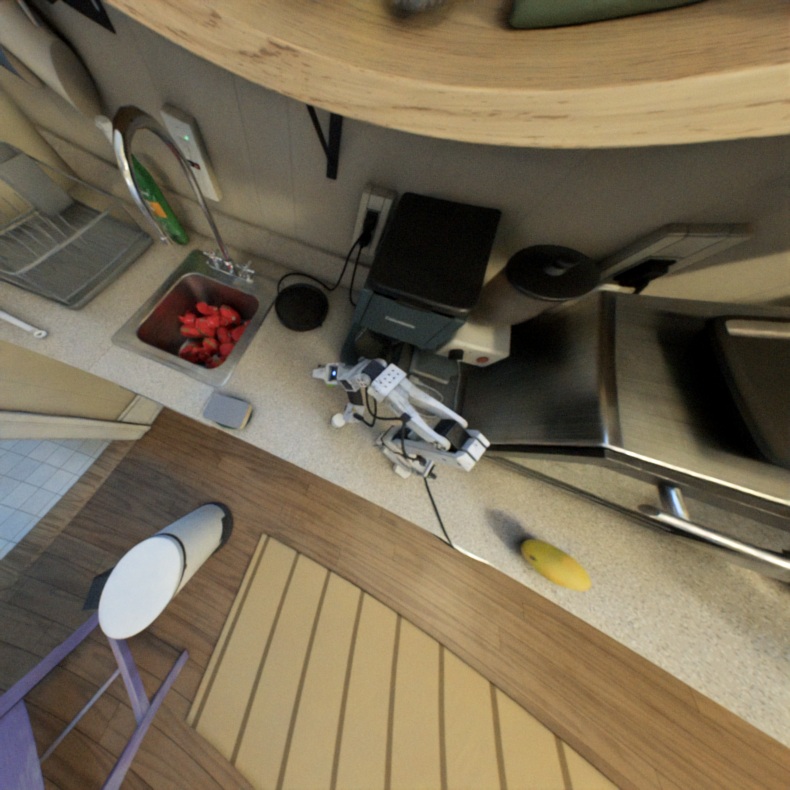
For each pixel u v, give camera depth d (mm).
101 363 540
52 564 1144
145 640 1050
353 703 994
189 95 442
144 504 1221
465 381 543
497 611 1108
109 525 1190
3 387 788
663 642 400
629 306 332
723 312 326
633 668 1091
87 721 995
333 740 968
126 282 631
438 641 1063
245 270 604
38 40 456
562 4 192
